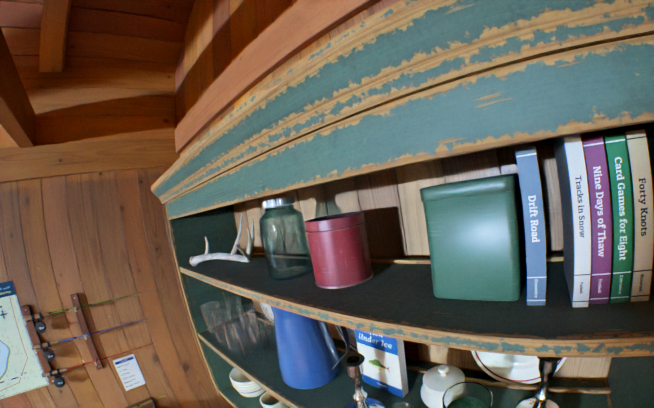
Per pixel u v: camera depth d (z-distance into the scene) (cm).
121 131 123.8
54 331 80.9
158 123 142.6
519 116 17.5
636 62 10.6
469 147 20.5
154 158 137.7
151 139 136.6
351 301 37.2
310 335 53.5
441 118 21.7
